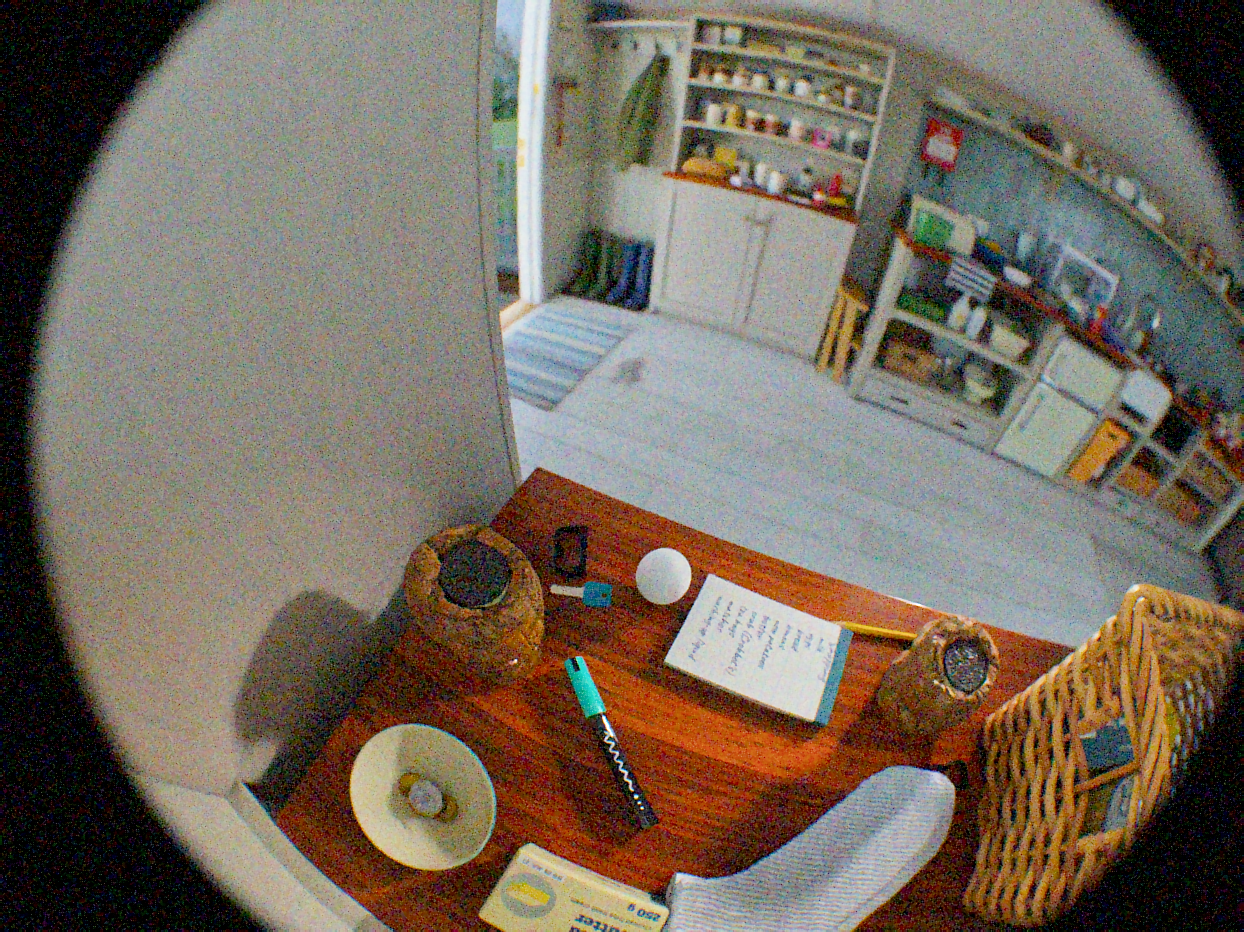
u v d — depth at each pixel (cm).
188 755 10.7
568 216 243.6
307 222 16.3
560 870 15.7
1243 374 90.8
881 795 21.6
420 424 32.2
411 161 21.0
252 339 15.7
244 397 16.1
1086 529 156.2
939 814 19.2
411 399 30.3
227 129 9.1
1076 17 40.6
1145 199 99.6
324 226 17.5
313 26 9.5
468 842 17.4
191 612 13.5
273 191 13.4
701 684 29.7
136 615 9.4
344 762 19.8
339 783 18.4
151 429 10.6
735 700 28.8
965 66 117.4
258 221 13.4
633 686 29.1
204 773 11.5
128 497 9.5
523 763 23.5
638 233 260.7
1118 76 50.0
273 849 11.8
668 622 33.5
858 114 148.2
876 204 193.4
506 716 25.9
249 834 11.4
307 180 15.0
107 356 7.4
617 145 206.8
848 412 204.5
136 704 7.8
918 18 99.0
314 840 14.1
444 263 28.3
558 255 252.0
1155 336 137.0
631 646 31.6
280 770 19.4
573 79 177.2
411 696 25.4
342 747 20.6
